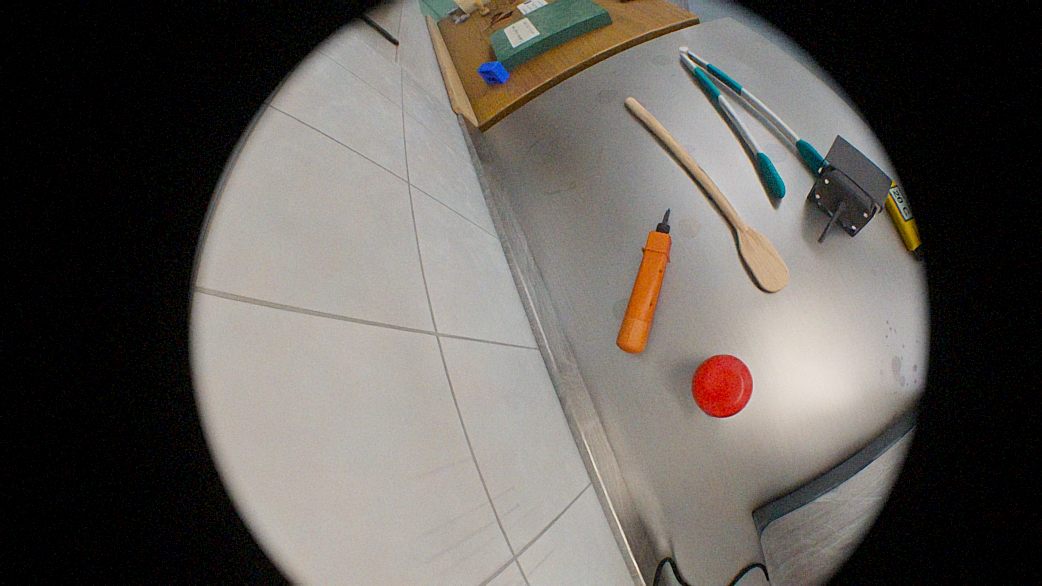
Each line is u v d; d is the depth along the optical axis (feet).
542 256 1.388
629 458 1.114
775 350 0.947
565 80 1.509
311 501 0.247
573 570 0.605
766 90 1.012
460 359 0.661
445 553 0.373
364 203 0.565
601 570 0.701
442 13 3.961
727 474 0.953
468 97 1.866
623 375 1.171
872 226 0.783
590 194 1.332
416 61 1.376
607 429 1.166
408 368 0.511
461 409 0.588
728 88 1.099
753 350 0.982
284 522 0.199
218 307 0.219
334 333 0.395
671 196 1.177
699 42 1.179
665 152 1.208
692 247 1.121
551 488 0.722
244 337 0.249
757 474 0.905
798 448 0.853
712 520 0.940
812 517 0.595
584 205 1.336
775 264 0.944
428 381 0.543
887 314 0.738
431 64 1.652
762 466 0.902
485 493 0.524
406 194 0.734
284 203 0.361
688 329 1.093
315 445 0.292
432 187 0.887
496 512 0.520
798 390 0.889
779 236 0.977
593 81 1.425
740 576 0.818
